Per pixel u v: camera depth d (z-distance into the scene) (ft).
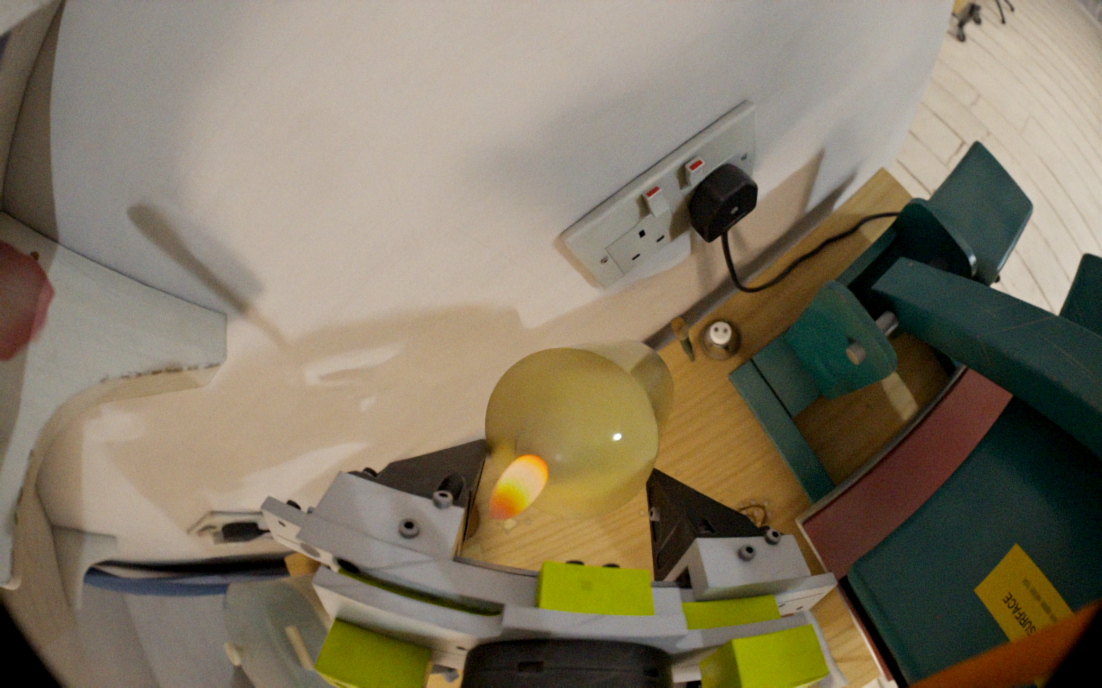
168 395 0.498
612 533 1.310
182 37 0.203
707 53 0.543
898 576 0.323
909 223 0.689
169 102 0.237
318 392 0.753
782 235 1.502
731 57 0.571
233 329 0.498
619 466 0.454
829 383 0.969
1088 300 0.239
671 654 0.226
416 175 0.488
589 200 0.708
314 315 0.580
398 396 0.944
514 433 0.477
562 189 0.650
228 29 0.230
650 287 1.177
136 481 0.604
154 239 0.319
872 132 1.185
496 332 0.926
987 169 0.588
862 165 1.421
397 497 0.336
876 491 0.702
